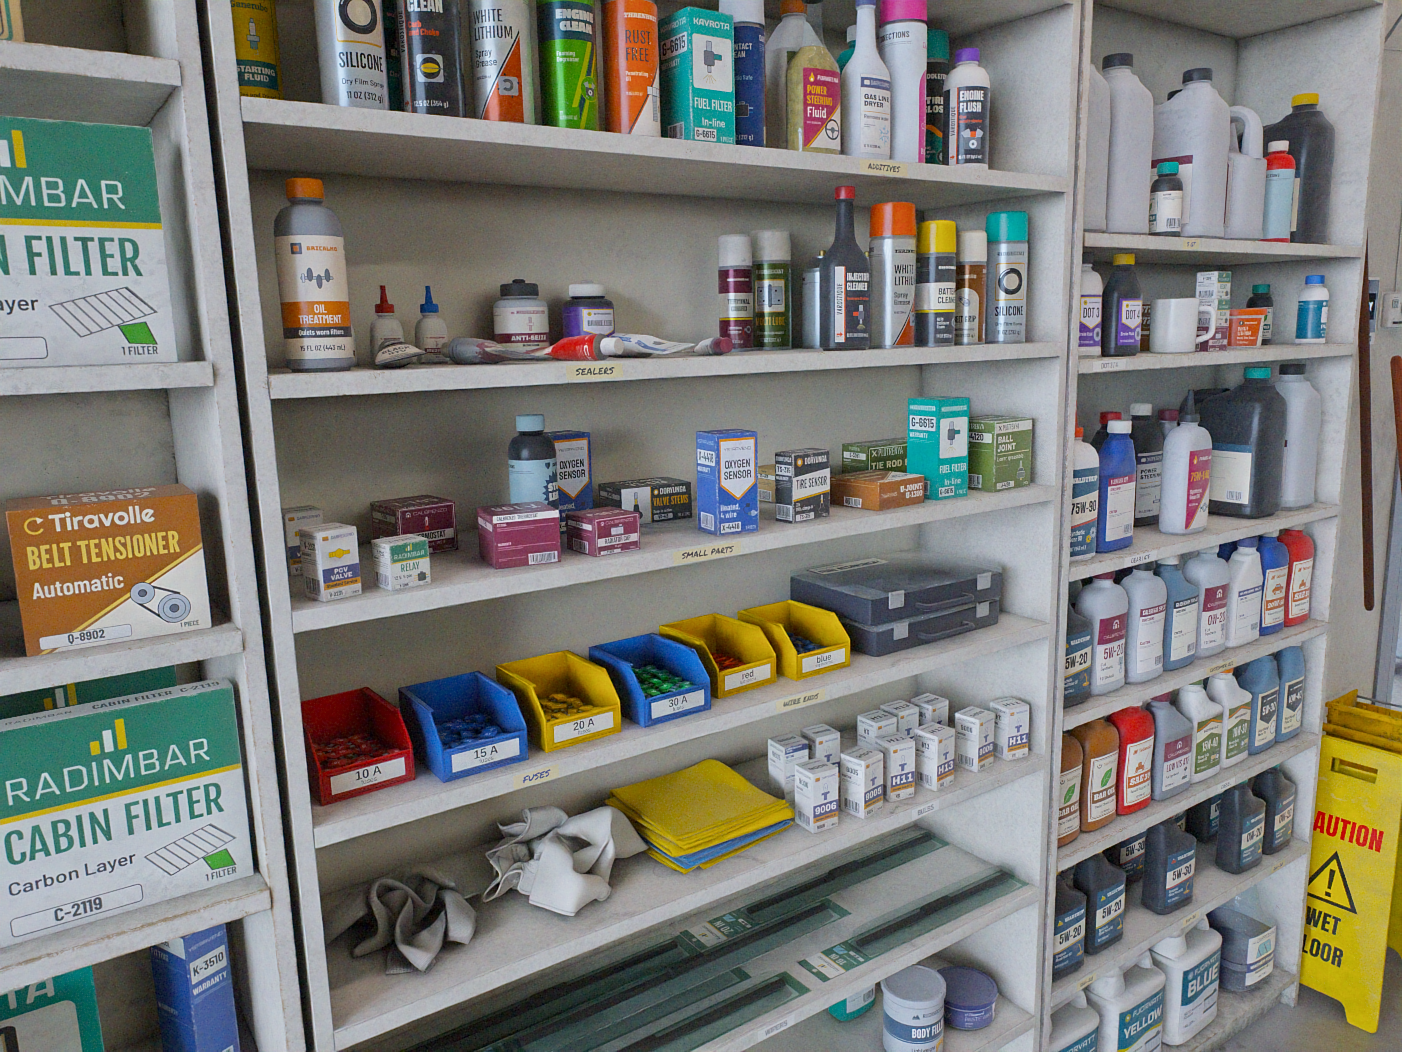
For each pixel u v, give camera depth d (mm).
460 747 1167
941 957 2036
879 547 1887
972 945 1962
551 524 1198
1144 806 2012
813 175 1377
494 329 1355
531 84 1114
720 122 1247
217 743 1033
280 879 1051
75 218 891
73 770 964
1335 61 2155
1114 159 1747
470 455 1415
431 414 1376
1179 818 2301
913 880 1845
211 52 921
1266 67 2268
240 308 958
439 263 1354
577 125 1147
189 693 1014
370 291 1309
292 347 1028
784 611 1614
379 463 1345
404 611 1084
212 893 1037
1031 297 1674
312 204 1019
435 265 1352
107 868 992
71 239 891
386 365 1120
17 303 876
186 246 980
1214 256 2045
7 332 875
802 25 1465
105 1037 1252
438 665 1430
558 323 1463
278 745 1063
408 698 1228
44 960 937
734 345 1525
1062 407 1666
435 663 1428
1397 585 3174
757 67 1280
